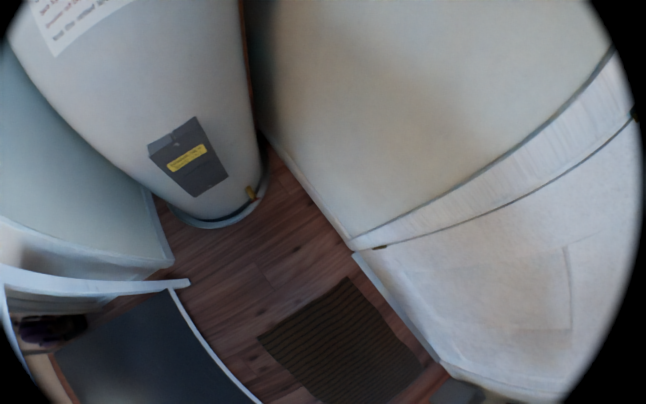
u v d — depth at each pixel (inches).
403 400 19.47
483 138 7.36
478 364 13.02
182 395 12.07
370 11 8.34
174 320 17.70
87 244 10.45
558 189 3.83
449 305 16.11
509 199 7.05
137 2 3.78
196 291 27.14
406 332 27.10
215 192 23.16
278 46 18.42
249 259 30.89
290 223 34.31
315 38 13.54
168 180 16.33
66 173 10.06
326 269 31.58
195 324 24.49
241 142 21.52
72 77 3.77
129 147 10.48
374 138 15.25
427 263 16.87
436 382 20.88
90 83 4.94
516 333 6.90
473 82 6.33
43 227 5.00
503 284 8.65
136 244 20.12
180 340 16.59
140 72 6.97
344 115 16.82
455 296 14.68
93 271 13.30
